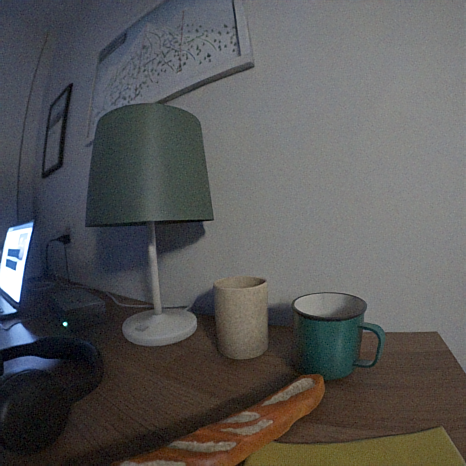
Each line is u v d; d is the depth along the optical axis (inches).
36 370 5.05
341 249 13.28
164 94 18.91
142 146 10.93
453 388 5.14
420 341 9.19
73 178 30.03
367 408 5.99
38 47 37.79
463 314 9.16
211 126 17.53
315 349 8.31
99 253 26.46
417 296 10.86
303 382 7.20
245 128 16.09
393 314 11.62
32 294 21.63
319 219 13.91
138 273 22.62
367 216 12.40
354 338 8.00
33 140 42.23
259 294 11.00
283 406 6.00
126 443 5.19
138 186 10.75
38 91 41.13
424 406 5.02
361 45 11.29
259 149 15.66
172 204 11.35
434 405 4.84
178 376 9.46
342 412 6.15
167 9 19.34
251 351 10.83
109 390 7.93
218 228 17.60
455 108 8.80
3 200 36.73
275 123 14.95
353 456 4.12
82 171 28.42
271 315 15.74
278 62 14.41
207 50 16.83
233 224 16.95
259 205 15.88
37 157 41.35
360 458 3.97
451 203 9.66
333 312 10.93
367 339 10.95
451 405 4.44
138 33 21.80
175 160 11.69
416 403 5.32
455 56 7.99
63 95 33.11
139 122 10.99
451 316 9.60
